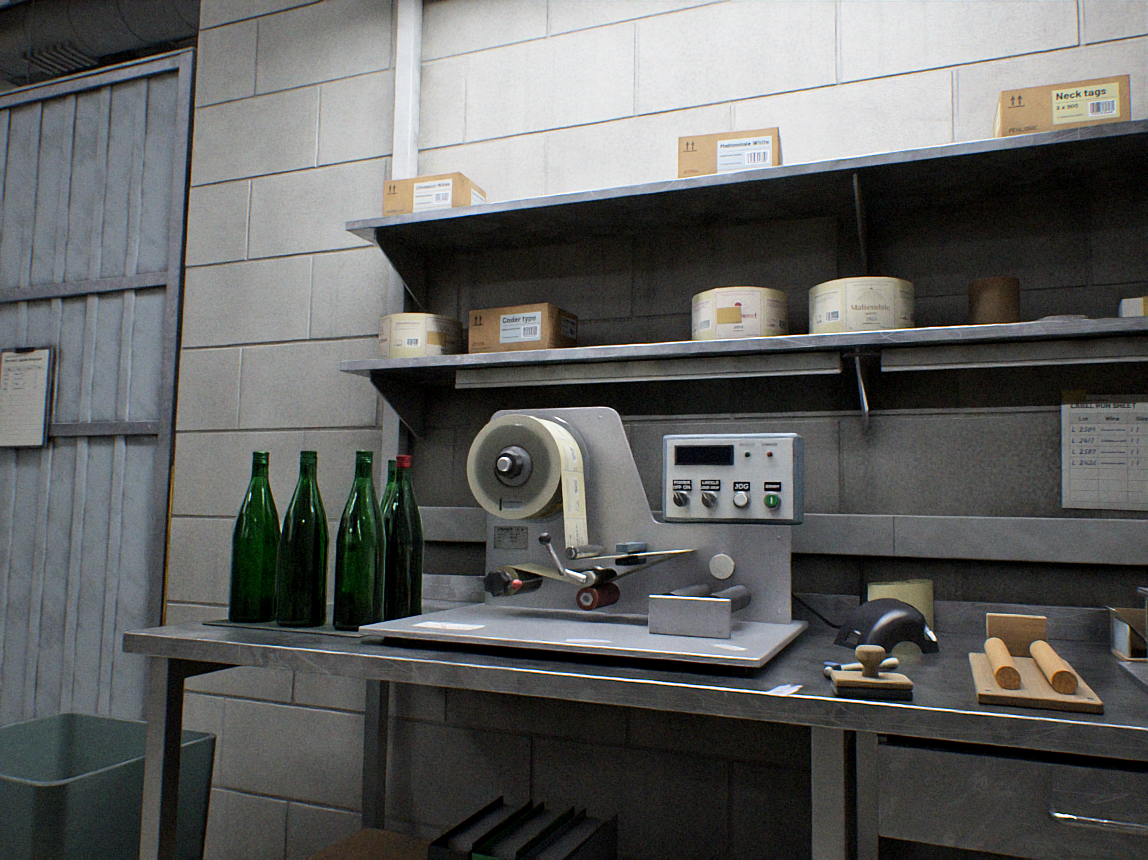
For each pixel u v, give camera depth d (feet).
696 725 6.123
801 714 3.515
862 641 4.710
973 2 5.845
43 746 6.419
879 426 5.838
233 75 8.281
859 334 5.112
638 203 5.876
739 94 6.399
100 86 9.161
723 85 6.451
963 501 5.608
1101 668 4.292
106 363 8.818
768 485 5.154
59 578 8.807
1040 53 5.676
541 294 6.865
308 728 7.334
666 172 6.560
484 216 6.195
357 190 7.621
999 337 4.845
